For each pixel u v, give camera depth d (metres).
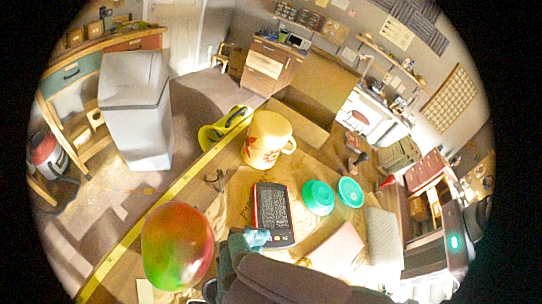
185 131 1.447
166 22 1.262
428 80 1.333
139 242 0.193
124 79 0.584
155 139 0.873
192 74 2.136
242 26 2.089
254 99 2.146
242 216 0.277
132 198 0.933
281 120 0.314
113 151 1.070
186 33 1.603
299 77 0.508
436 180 1.517
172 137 1.241
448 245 0.253
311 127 0.425
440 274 0.311
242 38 2.229
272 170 0.361
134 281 0.156
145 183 1.033
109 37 0.579
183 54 1.806
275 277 0.068
